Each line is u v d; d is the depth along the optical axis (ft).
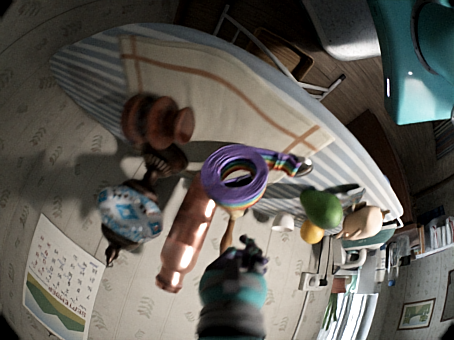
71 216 0.941
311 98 0.481
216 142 0.822
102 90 0.694
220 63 0.459
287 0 1.498
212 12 2.008
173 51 0.449
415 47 0.212
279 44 2.260
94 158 1.280
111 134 1.469
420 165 2.586
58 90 0.855
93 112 0.924
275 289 1.460
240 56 0.427
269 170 0.885
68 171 1.075
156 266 1.149
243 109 0.600
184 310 1.031
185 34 0.391
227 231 1.060
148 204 0.753
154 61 0.496
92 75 0.598
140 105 0.558
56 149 1.055
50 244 0.669
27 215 0.601
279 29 2.023
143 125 0.567
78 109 1.339
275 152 0.727
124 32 0.383
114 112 0.852
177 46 0.429
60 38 0.490
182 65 0.495
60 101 0.961
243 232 1.653
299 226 1.584
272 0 1.580
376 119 2.215
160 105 0.534
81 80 0.641
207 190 0.635
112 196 0.632
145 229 0.679
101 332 0.514
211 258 1.393
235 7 1.853
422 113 0.431
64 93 0.968
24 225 0.530
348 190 0.799
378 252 1.369
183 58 0.469
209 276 0.432
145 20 1.461
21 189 0.618
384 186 0.644
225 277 0.354
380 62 1.595
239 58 0.432
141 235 0.672
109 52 0.466
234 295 0.341
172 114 0.556
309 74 2.559
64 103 1.040
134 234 0.647
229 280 0.343
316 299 1.559
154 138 0.556
